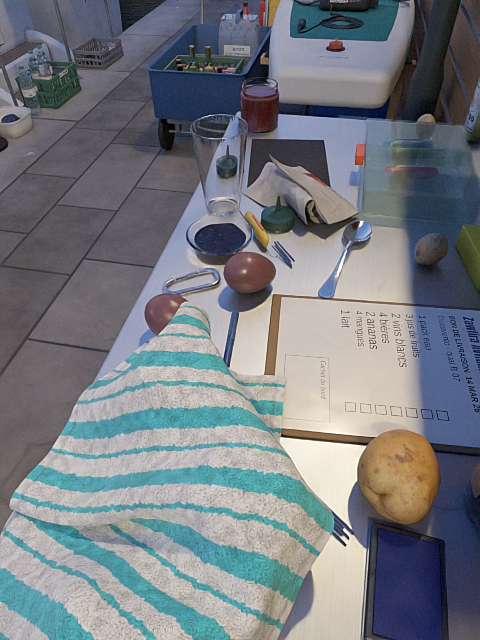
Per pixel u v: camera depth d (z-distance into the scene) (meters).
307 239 0.750
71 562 0.377
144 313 0.580
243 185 0.874
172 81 2.479
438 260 0.683
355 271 0.692
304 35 2.013
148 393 0.425
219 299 0.654
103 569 0.353
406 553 0.400
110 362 0.577
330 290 0.654
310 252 0.726
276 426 0.499
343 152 0.961
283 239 0.751
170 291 0.656
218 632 0.309
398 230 0.763
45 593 0.345
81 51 3.953
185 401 0.416
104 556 0.377
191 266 0.707
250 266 0.617
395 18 2.183
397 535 0.411
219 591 0.334
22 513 0.438
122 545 0.396
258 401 0.524
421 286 0.665
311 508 0.360
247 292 0.637
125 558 0.373
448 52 1.762
